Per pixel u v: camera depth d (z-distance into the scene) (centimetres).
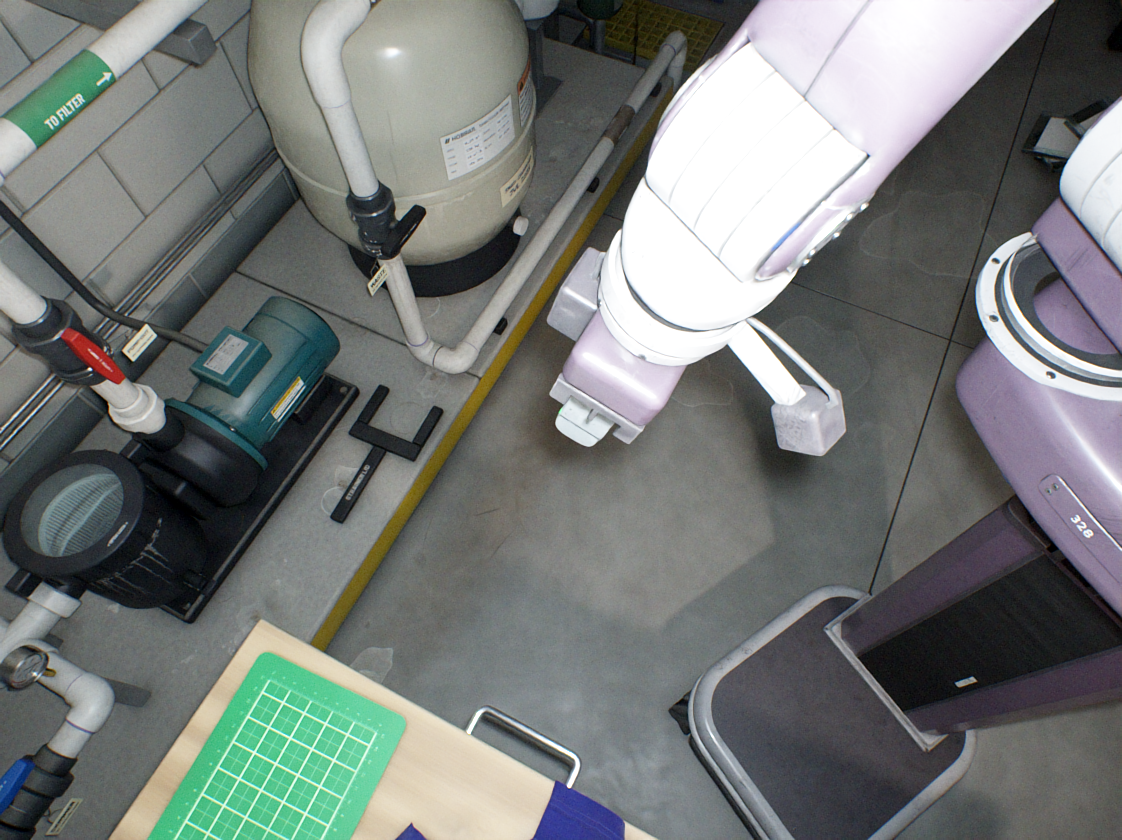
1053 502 44.4
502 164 161.9
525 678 162.3
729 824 148.8
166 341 192.4
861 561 173.5
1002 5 18.6
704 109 23.2
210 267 196.0
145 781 142.8
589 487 183.0
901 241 218.0
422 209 142.0
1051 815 148.8
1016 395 44.9
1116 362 43.6
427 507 181.1
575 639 166.0
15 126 94.6
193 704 149.2
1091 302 43.8
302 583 160.5
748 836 147.8
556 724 157.8
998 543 87.6
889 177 229.9
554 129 224.4
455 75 141.1
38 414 166.7
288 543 164.7
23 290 103.4
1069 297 45.8
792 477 183.6
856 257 215.4
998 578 90.7
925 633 112.3
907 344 201.3
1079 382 42.8
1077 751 154.2
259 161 194.1
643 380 33.3
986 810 149.4
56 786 118.4
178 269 186.5
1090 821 148.2
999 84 248.9
